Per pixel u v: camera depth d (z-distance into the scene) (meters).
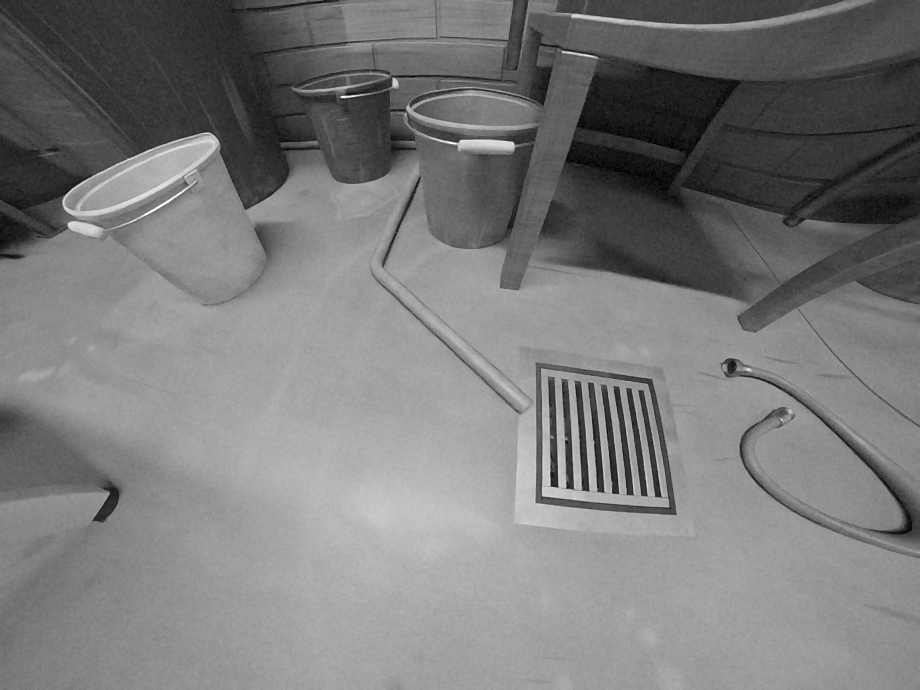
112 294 0.542
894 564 0.279
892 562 0.280
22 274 0.596
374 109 0.596
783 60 0.183
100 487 0.305
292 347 0.458
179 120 0.457
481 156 0.398
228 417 0.390
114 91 0.388
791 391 0.393
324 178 0.781
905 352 0.452
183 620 0.249
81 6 0.333
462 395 0.413
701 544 0.292
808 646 0.240
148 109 0.418
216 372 0.431
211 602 0.261
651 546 0.297
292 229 0.641
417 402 0.407
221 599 0.264
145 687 0.223
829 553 0.280
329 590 0.280
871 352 0.452
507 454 0.367
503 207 0.506
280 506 0.328
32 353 0.450
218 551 0.293
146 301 0.524
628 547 0.299
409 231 0.626
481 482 0.348
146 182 0.411
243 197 0.672
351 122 0.595
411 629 0.261
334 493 0.339
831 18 0.171
